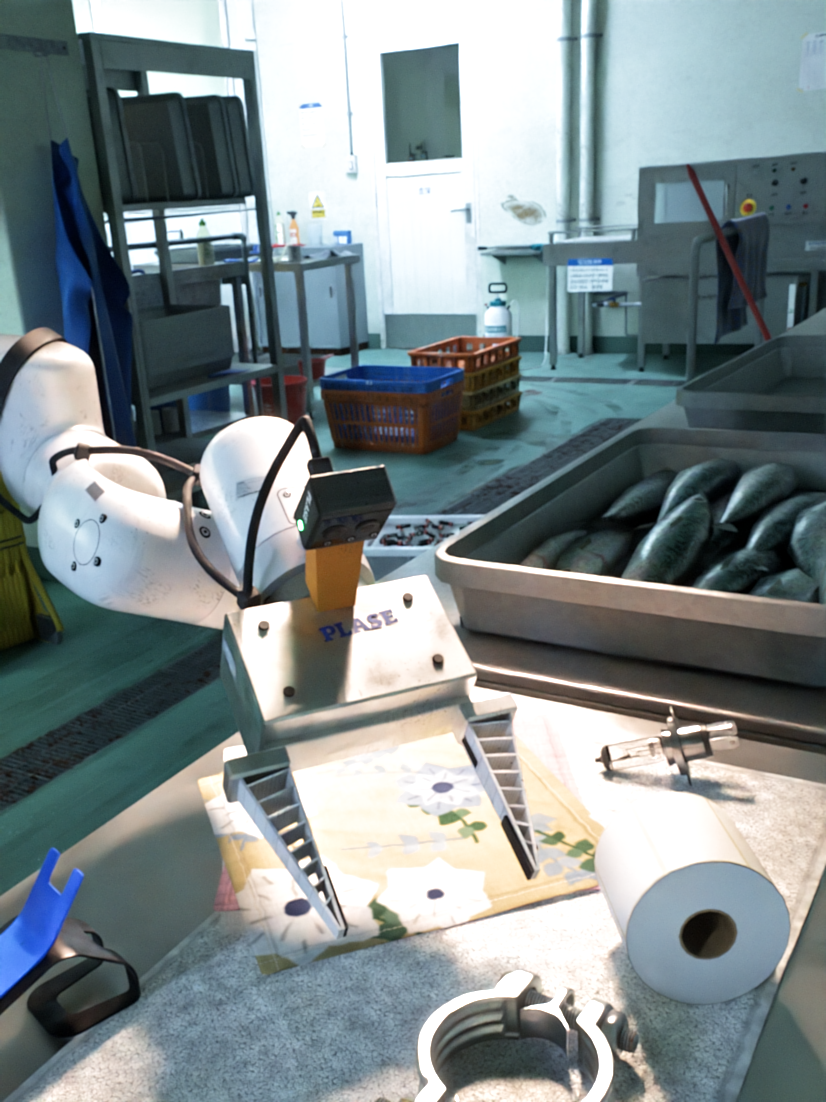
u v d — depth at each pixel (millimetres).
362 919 618
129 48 3824
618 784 740
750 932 535
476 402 5827
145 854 701
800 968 574
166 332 4268
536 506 1167
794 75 6973
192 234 8541
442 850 673
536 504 1167
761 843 670
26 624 3372
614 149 7621
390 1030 540
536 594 931
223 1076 520
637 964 537
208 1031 547
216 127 4270
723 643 879
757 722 824
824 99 6930
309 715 571
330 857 672
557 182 7781
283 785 574
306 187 8895
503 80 7864
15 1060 545
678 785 735
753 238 5046
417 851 673
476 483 4850
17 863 2261
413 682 593
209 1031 547
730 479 1284
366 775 762
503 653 959
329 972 581
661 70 7337
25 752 2725
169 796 766
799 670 859
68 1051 542
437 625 622
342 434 5617
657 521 1184
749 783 734
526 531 1139
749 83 7106
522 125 7886
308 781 766
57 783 2556
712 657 891
